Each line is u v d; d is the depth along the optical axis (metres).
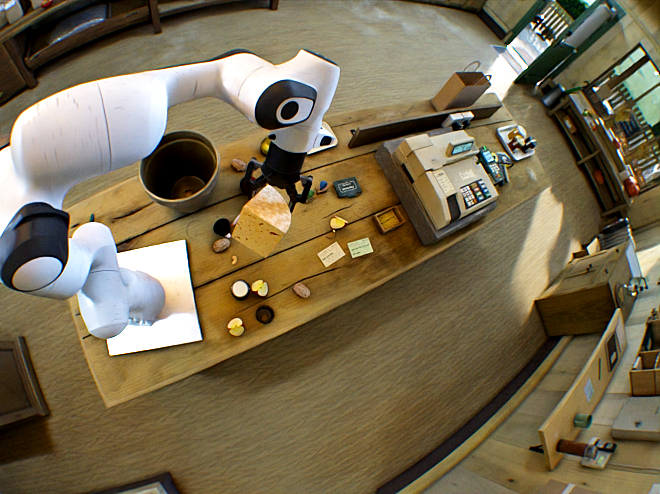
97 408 1.388
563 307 2.100
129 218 0.901
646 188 2.654
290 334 1.832
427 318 2.082
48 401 1.280
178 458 1.447
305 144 0.522
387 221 1.124
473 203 1.066
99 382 0.742
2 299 1.327
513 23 3.440
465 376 2.040
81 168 0.233
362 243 1.082
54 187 0.225
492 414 1.849
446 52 3.117
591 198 3.248
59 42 1.555
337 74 0.443
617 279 1.650
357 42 2.720
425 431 1.859
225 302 0.919
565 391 1.546
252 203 0.610
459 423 1.931
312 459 1.645
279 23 2.552
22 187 0.198
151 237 0.908
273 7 2.563
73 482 1.154
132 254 0.861
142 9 1.840
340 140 1.179
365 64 2.634
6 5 0.833
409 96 2.648
